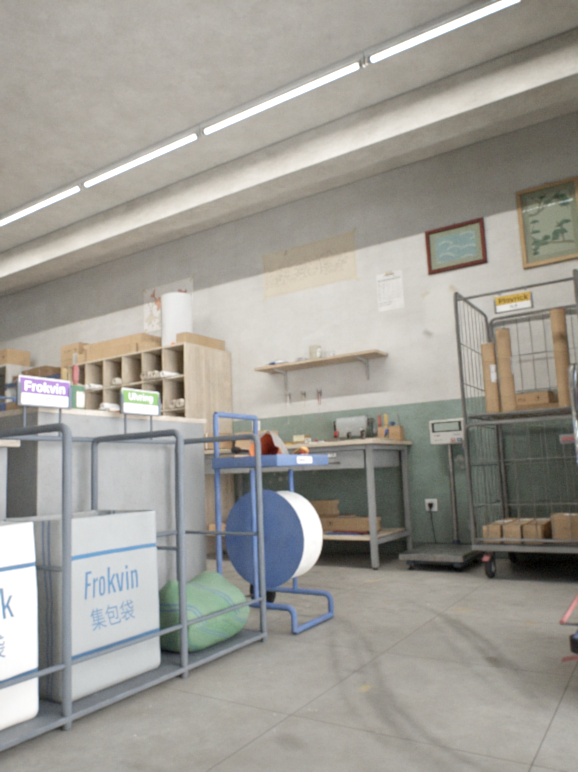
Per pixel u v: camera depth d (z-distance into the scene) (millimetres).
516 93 3314
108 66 3339
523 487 3916
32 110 3706
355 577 3507
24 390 1964
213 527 4574
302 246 5041
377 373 4562
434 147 4345
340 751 1333
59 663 1596
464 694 1636
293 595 3066
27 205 4939
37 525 1666
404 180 4583
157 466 2552
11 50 3171
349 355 4459
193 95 3636
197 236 5710
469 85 3465
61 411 2090
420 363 4382
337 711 1559
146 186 4762
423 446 4312
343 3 2951
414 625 2383
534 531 3219
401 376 4454
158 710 1611
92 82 3469
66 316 6694
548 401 3516
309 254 4995
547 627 2261
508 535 3284
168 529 2567
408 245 4517
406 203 4557
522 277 4040
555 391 3862
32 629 1522
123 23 3021
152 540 1919
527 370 3970
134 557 1863
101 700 1604
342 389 4713
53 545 1642
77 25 3018
